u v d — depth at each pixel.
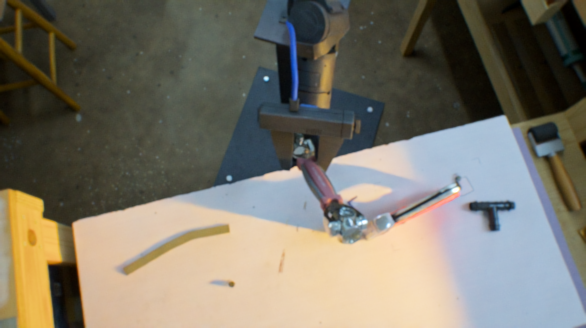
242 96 1.844
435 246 0.799
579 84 1.250
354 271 0.788
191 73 1.875
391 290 0.779
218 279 0.786
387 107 1.826
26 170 1.763
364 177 0.835
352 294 0.777
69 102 1.766
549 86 1.244
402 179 0.833
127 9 1.964
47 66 1.890
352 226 0.550
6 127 1.815
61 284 0.907
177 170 1.759
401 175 0.836
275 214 0.817
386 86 1.852
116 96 1.849
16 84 1.620
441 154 0.846
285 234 0.807
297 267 0.791
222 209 0.820
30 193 1.737
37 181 1.750
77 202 1.726
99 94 1.852
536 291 0.776
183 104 1.836
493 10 1.318
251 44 1.911
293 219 0.814
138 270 0.791
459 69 1.872
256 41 1.915
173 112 1.827
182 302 0.775
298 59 0.620
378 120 1.798
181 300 0.776
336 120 0.590
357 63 1.882
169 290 0.781
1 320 0.610
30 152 1.784
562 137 0.933
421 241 0.802
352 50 1.899
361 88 1.850
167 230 0.810
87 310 0.773
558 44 1.252
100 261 0.796
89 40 1.923
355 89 1.849
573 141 0.930
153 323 0.766
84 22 1.948
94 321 0.767
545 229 0.806
